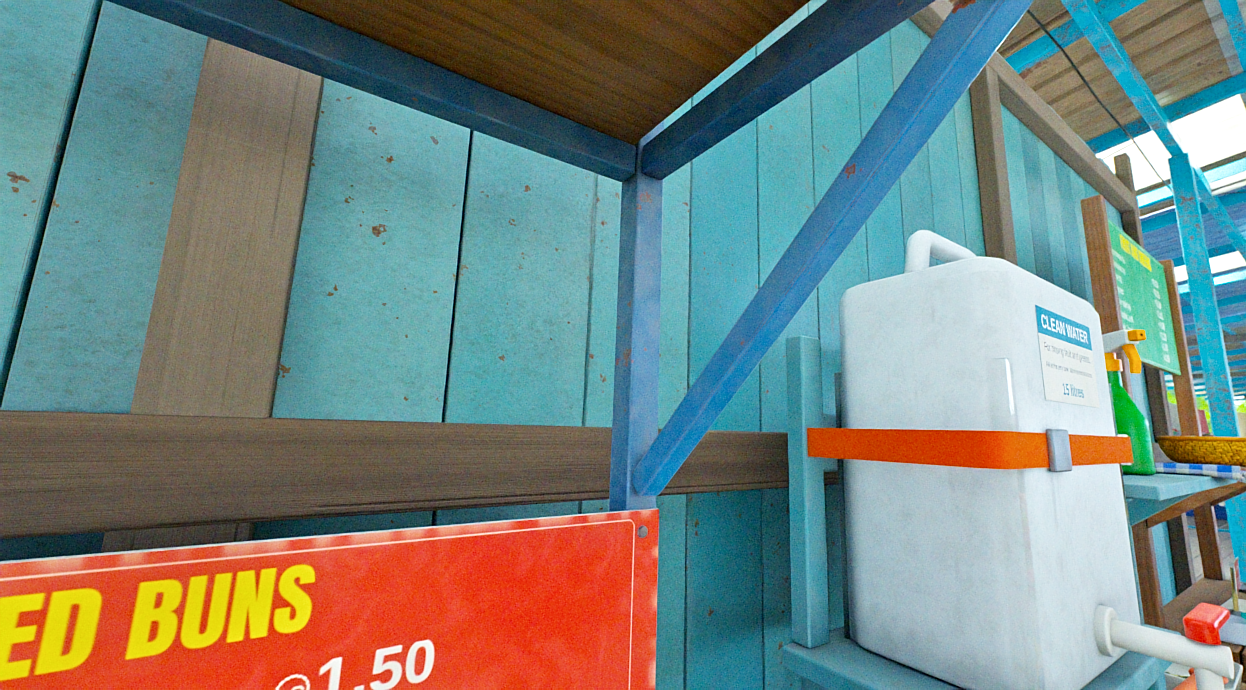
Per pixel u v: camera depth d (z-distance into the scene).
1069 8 1.783
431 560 0.261
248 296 0.351
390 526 0.420
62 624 0.187
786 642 0.665
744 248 0.718
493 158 0.515
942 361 0.440
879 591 0.461
